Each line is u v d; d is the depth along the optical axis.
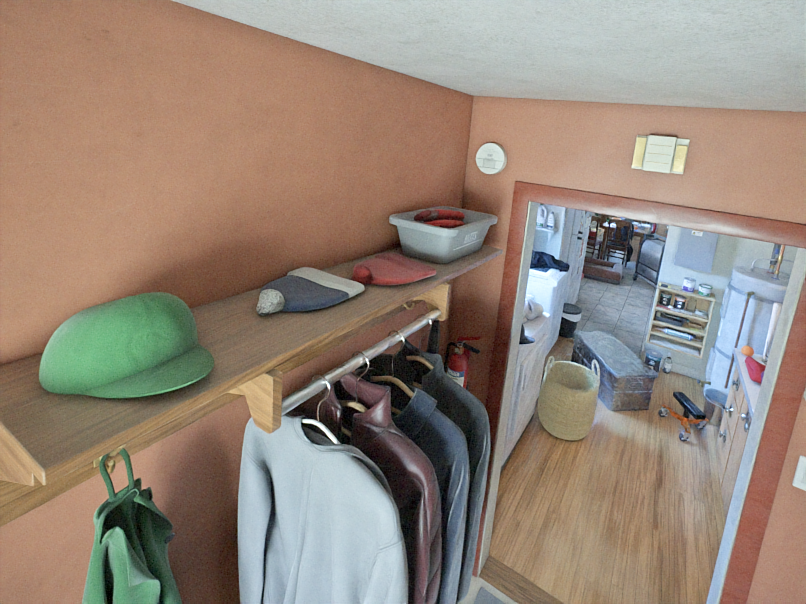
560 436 3.058
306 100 1.003
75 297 0.677
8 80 0.571
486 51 0.865
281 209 0.998
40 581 0.715
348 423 0.996
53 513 0.712
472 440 1.075
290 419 0.871
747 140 1.307
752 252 3.791
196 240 0.830
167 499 0.882
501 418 1.902
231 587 1.083
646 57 0.769
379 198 1.322
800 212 1.265
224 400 0.932
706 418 3.359
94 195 0.673
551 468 2.786
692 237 3.932
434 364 1.150
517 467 2.765
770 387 1.368
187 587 0.968
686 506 2.602
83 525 0.755
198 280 0.849
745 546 1.443
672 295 4.163
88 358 0.562
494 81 1.279
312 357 1.155
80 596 0.774
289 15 0.734
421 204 1.548
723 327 3.588
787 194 1.275
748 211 1.329
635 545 2.306
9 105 0.576
